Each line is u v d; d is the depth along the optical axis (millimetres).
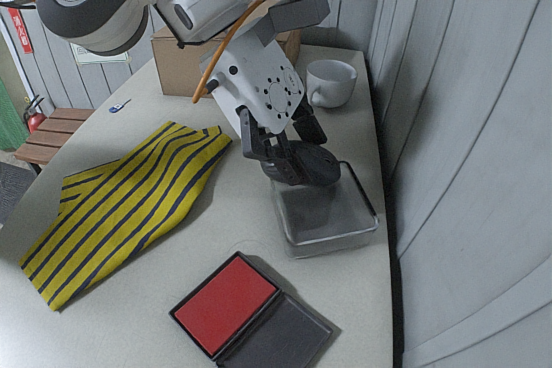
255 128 264
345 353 268
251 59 250
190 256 344
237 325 275
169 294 308
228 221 383
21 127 1318
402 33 466
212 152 449
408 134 396
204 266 336
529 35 140
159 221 370
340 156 478
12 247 326
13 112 1237
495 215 176
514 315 127
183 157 431
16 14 852
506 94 173
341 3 751
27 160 932
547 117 127
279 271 334
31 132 1135
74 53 990
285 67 295
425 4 349
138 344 264
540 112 134
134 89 634
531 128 143
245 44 246
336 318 295
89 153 474
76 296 293
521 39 147
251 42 252
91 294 298
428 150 320
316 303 307
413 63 400
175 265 335
